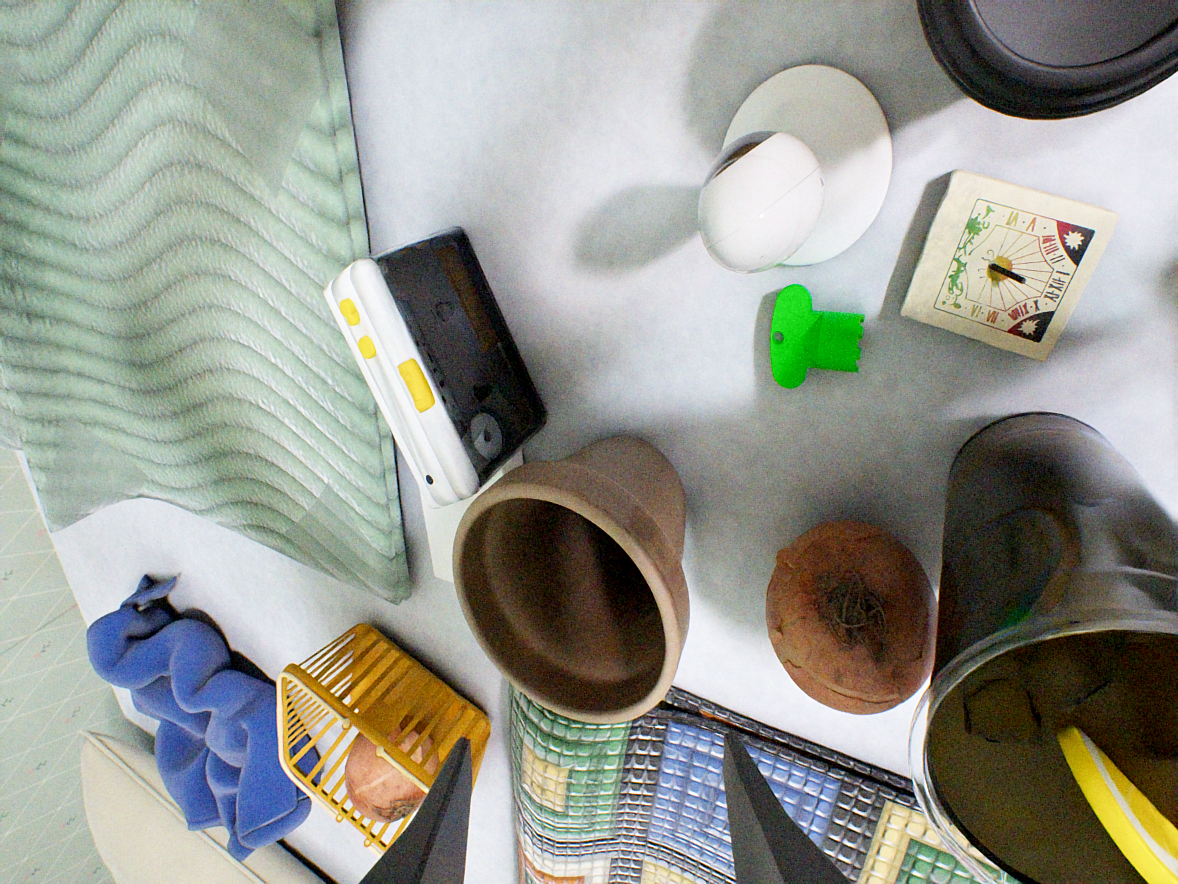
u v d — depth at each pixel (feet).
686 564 1.150
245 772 1.966
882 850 1.109
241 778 1.968
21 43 1.330
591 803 1.312
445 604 1.525
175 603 2.304
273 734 2.003
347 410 1.293
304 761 2.108
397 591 1.487
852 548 0.842
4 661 2.861
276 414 1.414
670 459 1.080
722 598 1.144
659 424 1.061
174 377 1.553
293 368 1.321
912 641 0.788
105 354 1.643
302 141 1.076
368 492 1.367
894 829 1.088
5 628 2.837
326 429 1.349
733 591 1.128
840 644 0.801
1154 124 0.644
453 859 0.436
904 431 0.886
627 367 1.046
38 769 3.106
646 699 0.857
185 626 2.048
